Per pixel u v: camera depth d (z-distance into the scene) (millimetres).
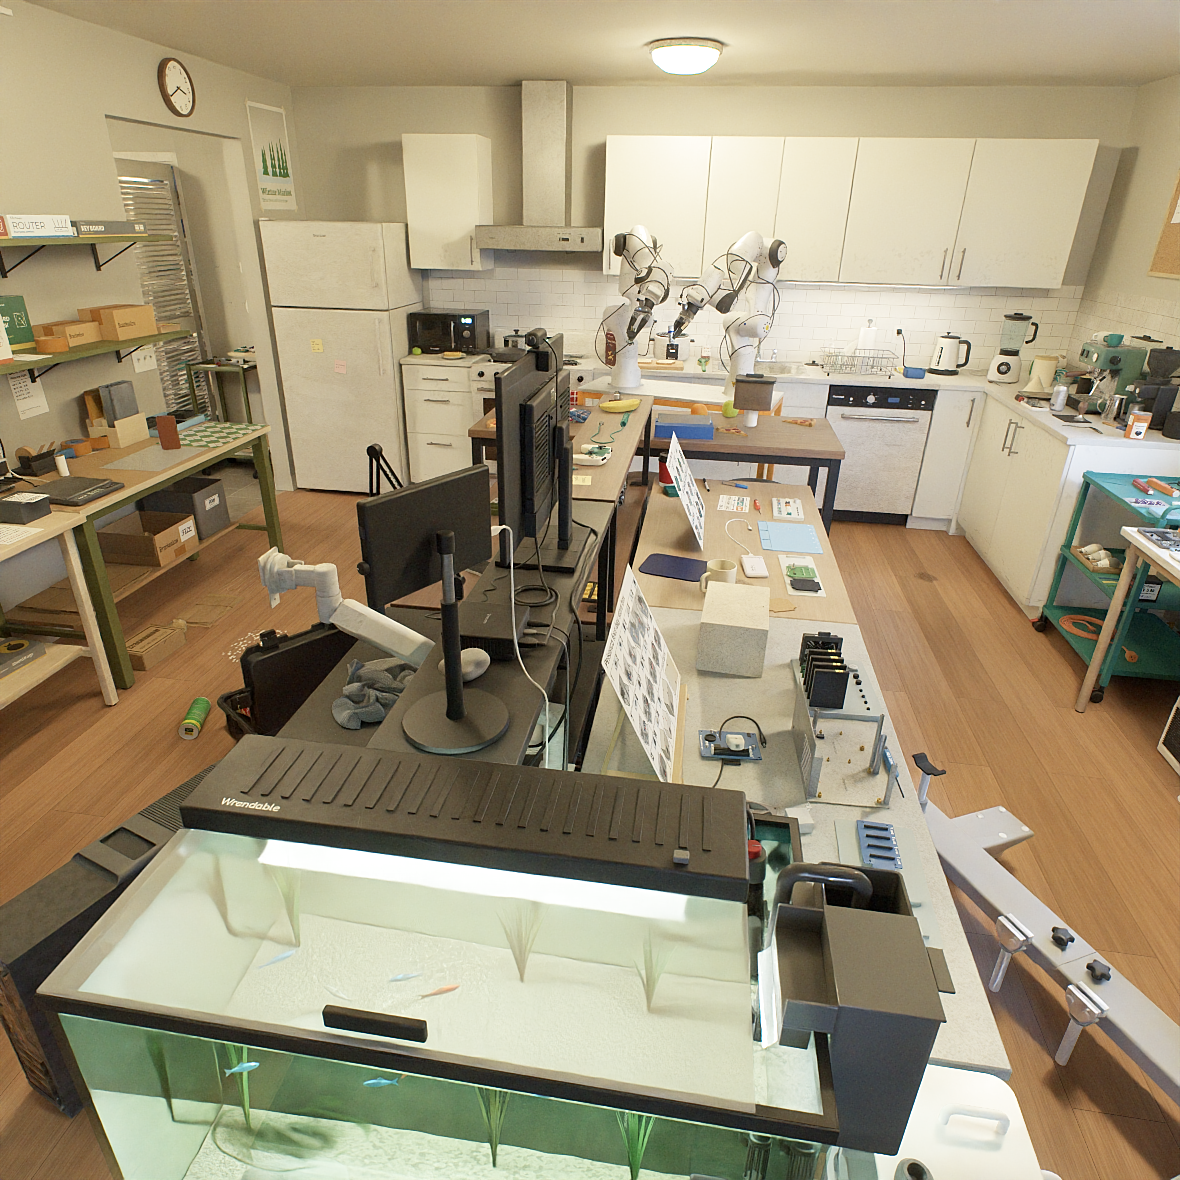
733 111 4585
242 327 5491
